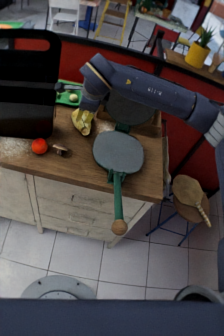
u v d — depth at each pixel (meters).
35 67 0.621
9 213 1.208
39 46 0.944
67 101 0.943
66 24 3.443
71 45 0.935
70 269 1.367
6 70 0.616
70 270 1.363
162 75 1.018
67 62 1.019
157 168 0.854
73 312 0.105
